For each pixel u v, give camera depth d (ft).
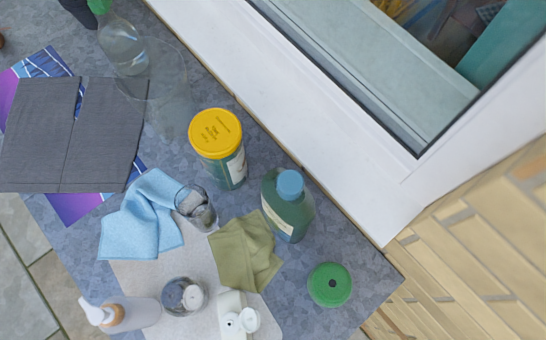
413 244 1.772
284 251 2.202
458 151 1.330
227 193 2.331
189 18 2.262
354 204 1.853
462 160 1.344
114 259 2.165
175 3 2.304
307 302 2.099
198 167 2.394
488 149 1.207
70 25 2.808
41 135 2.449
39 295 4.836
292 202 1.605
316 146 1.954
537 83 0.929
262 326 2.045
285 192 1.513
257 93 2.076
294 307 2.089
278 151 2.437
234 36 2.188
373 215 1.828
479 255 1.365
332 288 1.904
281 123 2.013
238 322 1.558
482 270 1.411
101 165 2.373
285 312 2.080
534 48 0.939
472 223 1.270
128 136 2.451
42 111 2.513
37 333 4.668
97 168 2.365
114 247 2.193
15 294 4.835
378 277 2.150
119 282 2.126
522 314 1.389
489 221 1.181
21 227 5.152
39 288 4.876
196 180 2.361
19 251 5.034
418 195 1.757
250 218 2.265
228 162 1.891
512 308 1.419
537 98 0.955
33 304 4.792
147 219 2.219
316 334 2.039
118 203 2.305
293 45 1.919
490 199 1.108
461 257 1.476
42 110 2.516
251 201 2.313
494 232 1.211
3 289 4.857
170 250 2.193
